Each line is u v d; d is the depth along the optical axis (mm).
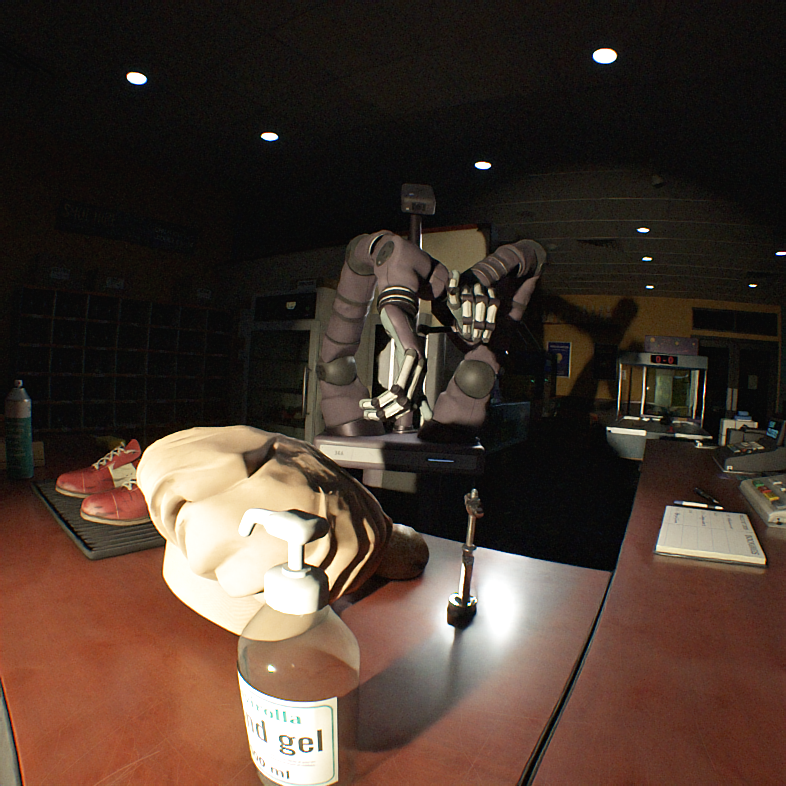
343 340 1193
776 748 250
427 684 357
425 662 394
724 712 276
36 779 204
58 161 2615
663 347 5921
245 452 402
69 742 223
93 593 411
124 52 1802
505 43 1852
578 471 5894
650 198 3529
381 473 1466
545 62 1960
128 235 3323
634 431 3749
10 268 2445
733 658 340
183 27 1679
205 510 349
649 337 6035
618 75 1916
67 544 515
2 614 329
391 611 498
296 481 407
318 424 2806
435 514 1470
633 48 1668
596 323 8345
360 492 462
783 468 1232
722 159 2471
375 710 315
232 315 4026
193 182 3828
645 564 623
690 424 4878
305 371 2708
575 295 8561
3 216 2350
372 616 483
